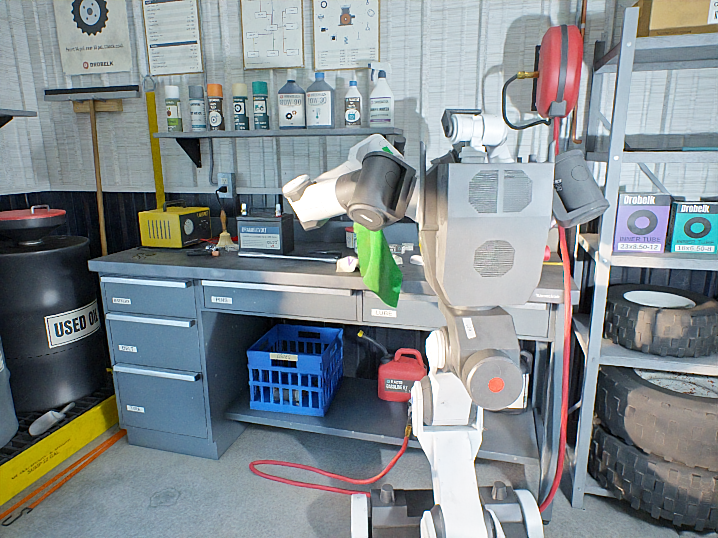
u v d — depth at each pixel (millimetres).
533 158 910
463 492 1272
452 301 974
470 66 1929
